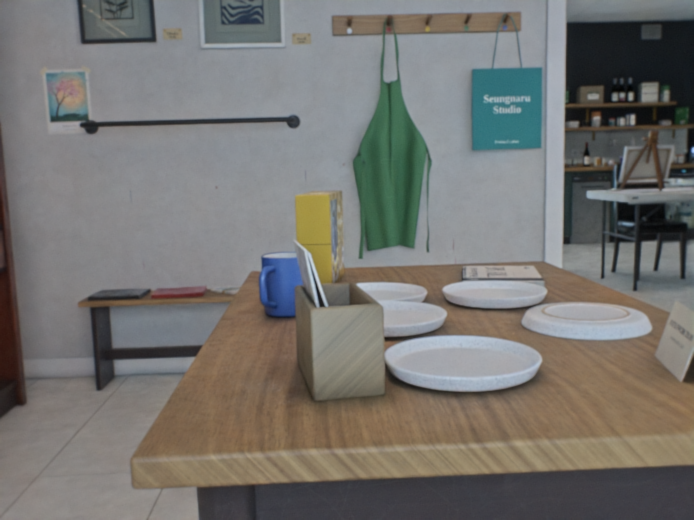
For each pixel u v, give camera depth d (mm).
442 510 652
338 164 3354
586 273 6150
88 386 3273
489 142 3306
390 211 3271
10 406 2964
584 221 8273
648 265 6510
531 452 585
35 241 3345
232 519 627
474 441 585
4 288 2951
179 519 1994
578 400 677
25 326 3398
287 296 1086
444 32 3272
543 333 939
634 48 8604
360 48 3285
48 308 3391
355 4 3257
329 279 1297
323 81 3298
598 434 592
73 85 3252
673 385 714
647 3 7628
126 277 3386
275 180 3352
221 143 3318
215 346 927
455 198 3399
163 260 3382
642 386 714
